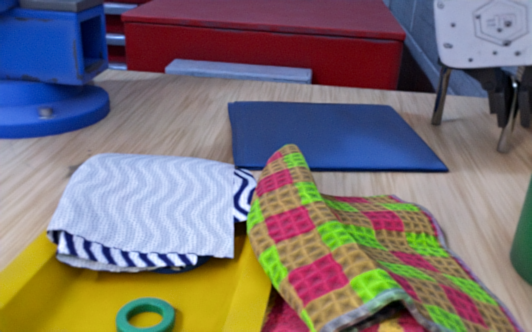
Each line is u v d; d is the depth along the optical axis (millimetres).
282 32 979
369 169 439
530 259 299
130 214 305
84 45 522
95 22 512
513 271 318
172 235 298
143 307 261
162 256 283
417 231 328
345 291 219
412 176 434
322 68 996
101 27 513
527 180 438
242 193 337
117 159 350
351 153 458
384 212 337
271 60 1000
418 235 327
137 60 1027
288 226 269
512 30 397
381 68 984
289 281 238
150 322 256
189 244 292
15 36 467
